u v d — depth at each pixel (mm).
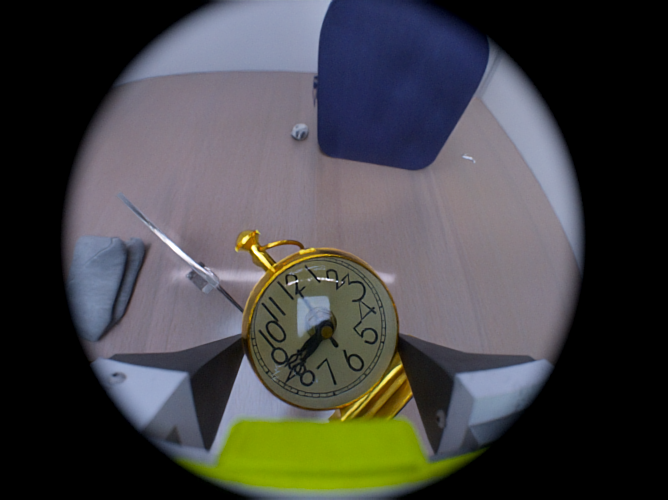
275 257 351
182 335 286
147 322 289
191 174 427
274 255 353
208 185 416
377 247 372
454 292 340
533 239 403
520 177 493
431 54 278
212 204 394
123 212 375
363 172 456
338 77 331
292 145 484
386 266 356
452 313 324
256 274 336
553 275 366
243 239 123
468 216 418
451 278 352
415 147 420
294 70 667
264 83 619
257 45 599
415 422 253
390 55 290
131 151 456
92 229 354
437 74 299
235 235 366
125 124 508
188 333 288
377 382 114
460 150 520
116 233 353
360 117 379
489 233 402
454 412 64
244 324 109
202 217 380
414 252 371
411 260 364
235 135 492
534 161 502
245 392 260
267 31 568
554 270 371
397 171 464
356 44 289
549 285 355
